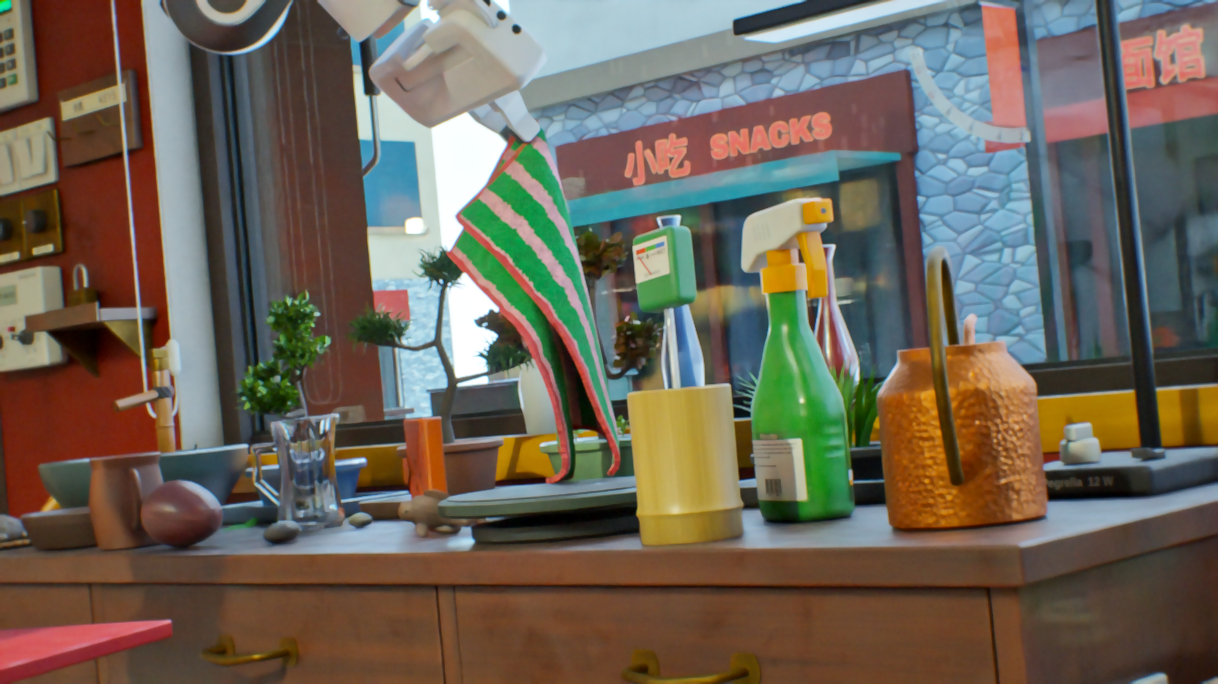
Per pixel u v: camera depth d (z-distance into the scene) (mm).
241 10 1414
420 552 1388
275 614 1528
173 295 2372
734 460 1269
